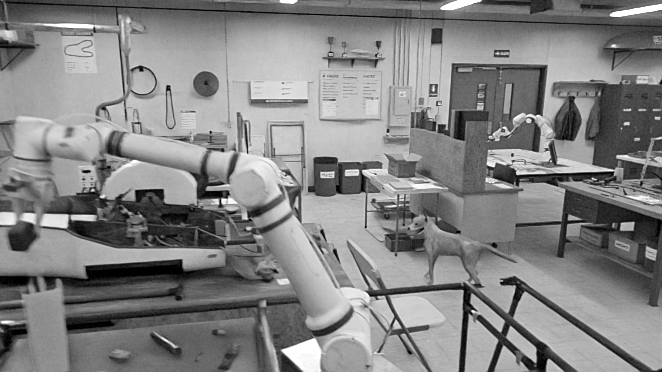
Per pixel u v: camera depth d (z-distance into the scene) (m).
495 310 1.832
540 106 8.648
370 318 3.775
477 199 4.952
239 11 7.173
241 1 6.760
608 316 3.844
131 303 2.214
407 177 5.532
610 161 8.672
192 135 7.368
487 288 4.344
